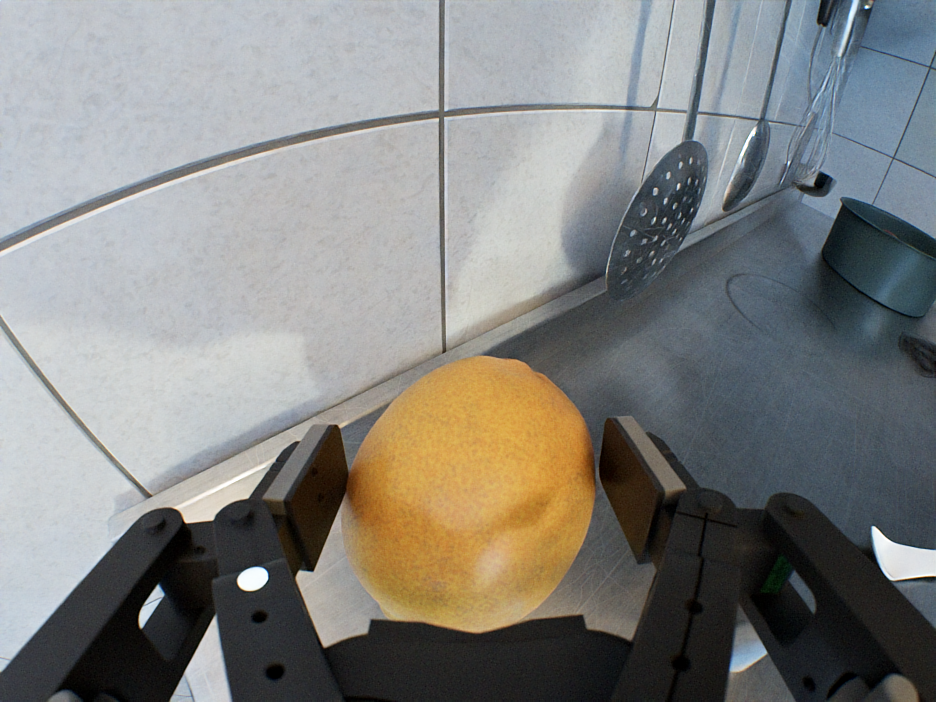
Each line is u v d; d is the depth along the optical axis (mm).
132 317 126
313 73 122
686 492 71
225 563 55
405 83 146
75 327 111
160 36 83
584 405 262
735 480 213
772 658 51
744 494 205
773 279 410
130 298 122
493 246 236
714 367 291
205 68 98
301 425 196
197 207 123
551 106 200
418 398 110
